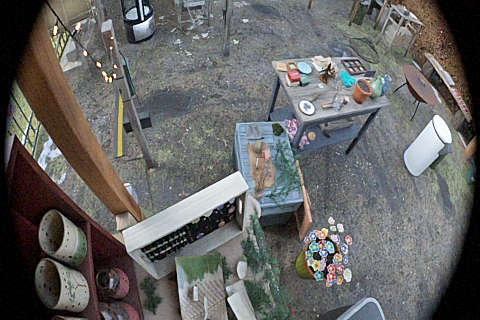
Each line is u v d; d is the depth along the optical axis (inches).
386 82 61.24
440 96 134.54
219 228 38.35
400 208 80.68
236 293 31.85
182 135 86.04
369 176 86.71
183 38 117.18
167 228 25.26
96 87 94.64
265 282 34.64
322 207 78.09
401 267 68.05
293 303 61.60
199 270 33.75
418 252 71.10
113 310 21.55
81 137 15.22
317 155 88.66
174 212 26.47
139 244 23.82
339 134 80.22
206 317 29.99
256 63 111.72
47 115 11.67
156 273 32.66
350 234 73.89
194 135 86.87
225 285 34.28
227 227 38.52
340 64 71.12
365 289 64.17
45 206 15.91
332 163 87.65
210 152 84.04
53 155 74.60
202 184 77.68
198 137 86.62
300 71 65.75
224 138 87.65
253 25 130.52
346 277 45.78
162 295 32.12
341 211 77.97
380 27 165.49
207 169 80.61
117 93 93.27
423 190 86.53
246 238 38.36
